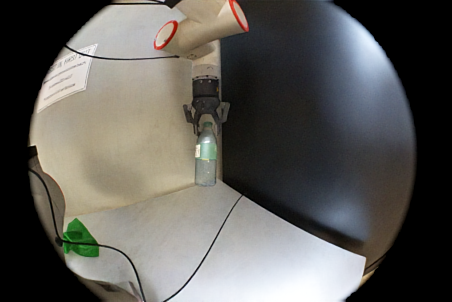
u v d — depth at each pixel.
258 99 0.268
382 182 0.055
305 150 0.202
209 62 0.213
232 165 0.422
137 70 0.222
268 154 0.285
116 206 0.277
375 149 0.071
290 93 0.195
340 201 0.138
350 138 0.116
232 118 0.367
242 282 0.099
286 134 0.232
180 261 0.138
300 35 0.105
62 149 0.107
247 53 0.238
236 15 0.067
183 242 0.185
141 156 0.319
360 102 0.080
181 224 0.235
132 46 0.165
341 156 0.137
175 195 0.351
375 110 0.056
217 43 0.198
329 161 0.160
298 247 0.148
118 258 0.093
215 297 0.070
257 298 0.061
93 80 0.134
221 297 0.070
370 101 0.060
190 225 0.235
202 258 0.151
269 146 0.278
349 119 0.110
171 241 0.182
